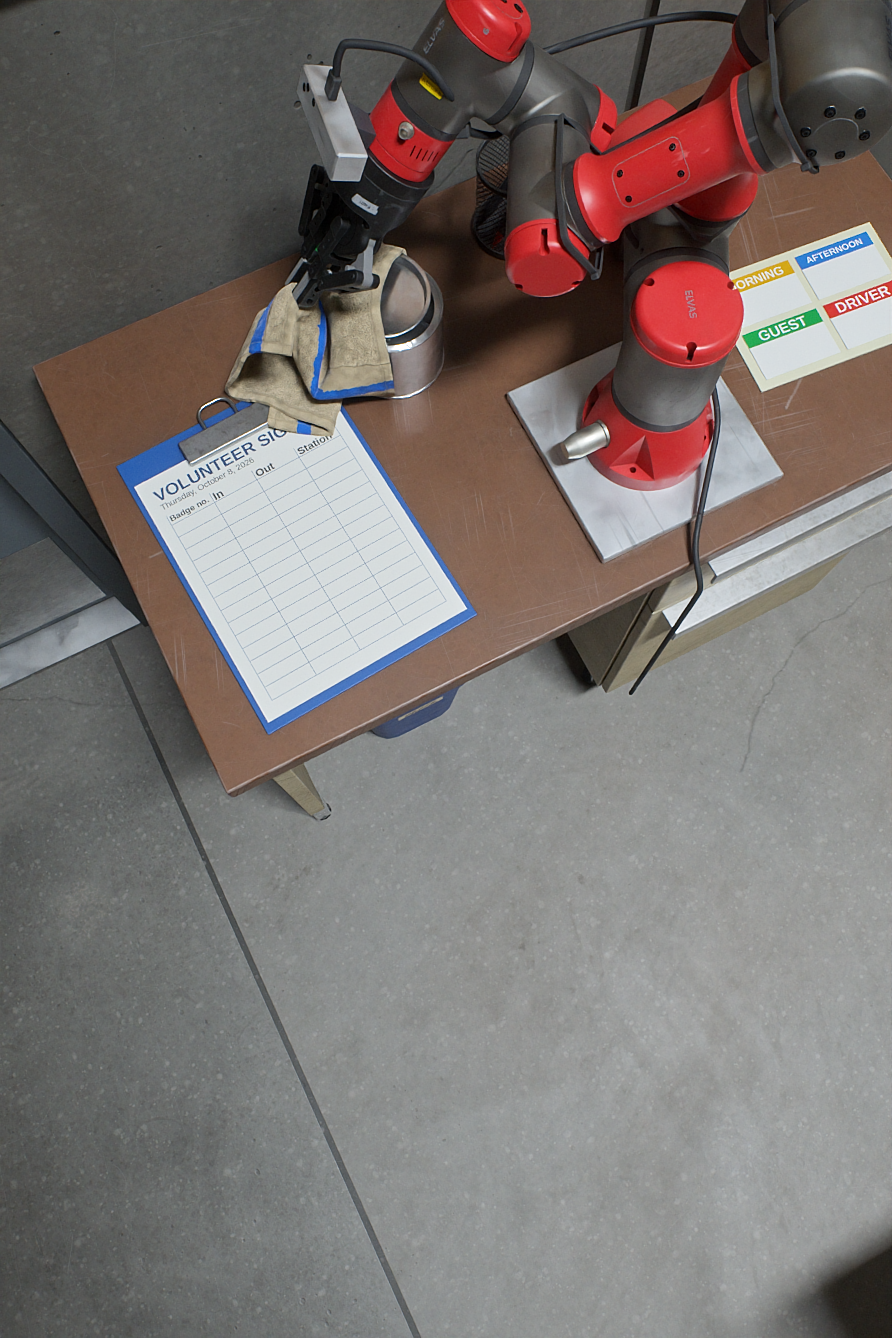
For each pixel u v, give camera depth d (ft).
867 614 5.733
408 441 3.331
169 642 3.148
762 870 5.355
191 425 3.347
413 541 3.222
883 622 5.720
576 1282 4.842
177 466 3.291
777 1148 4.997
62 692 5.612
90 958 5.236
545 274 2.465
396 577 3.190
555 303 3.470
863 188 3.594
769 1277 4.847
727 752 5.523
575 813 5.435
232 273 3.568
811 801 5.452
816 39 1.987
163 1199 4.937
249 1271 4.854
